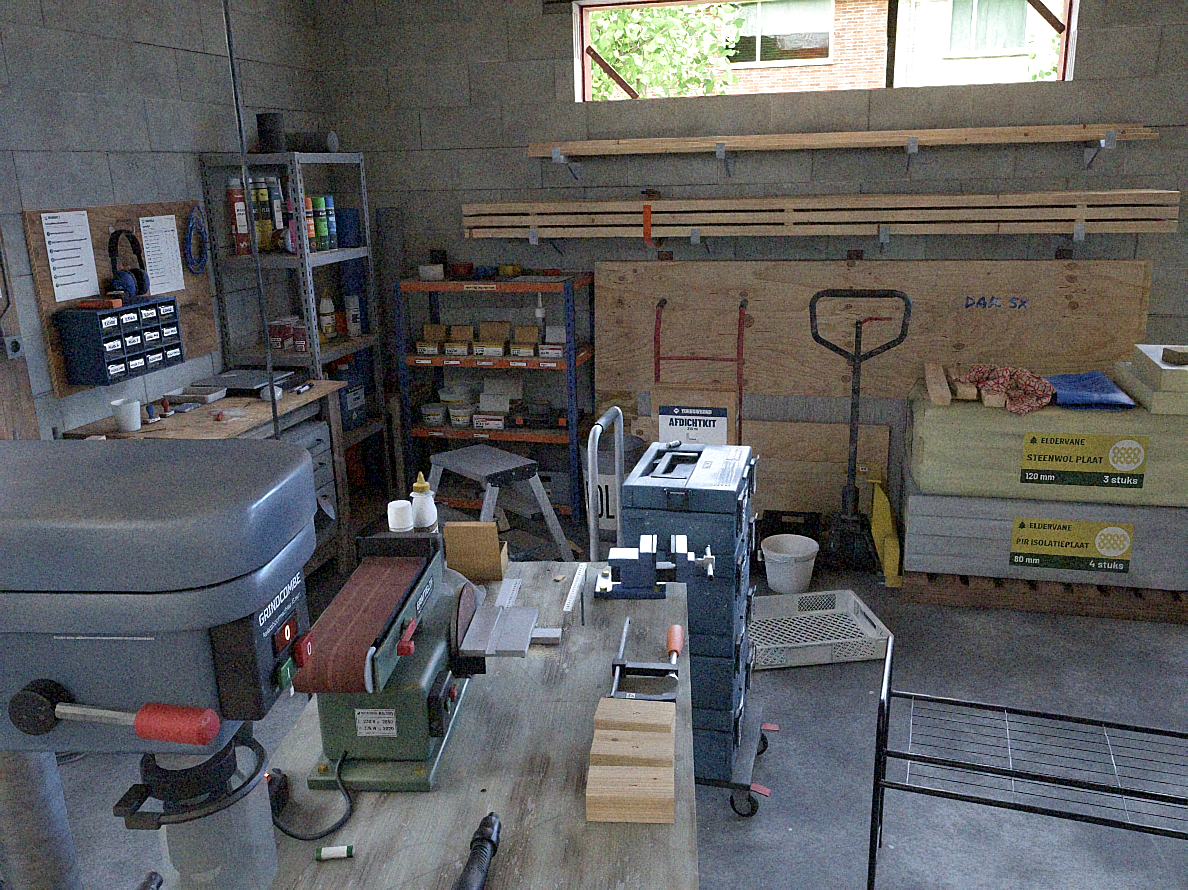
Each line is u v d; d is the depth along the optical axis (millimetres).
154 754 703
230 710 635
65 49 3403
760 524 4804
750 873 2456
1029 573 3808
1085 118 4215
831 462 4604
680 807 1372
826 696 3253
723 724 2553
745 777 2615
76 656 624
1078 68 4171
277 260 4156
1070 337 4331
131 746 640
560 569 2190
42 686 620
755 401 4672
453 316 5196
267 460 665
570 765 1474
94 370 3413
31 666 629
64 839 733
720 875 2451
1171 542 3645
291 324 4611
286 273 4788
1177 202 3838
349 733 1446
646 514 2444
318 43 4973
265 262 4173
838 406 4579
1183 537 3630
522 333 4806
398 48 4878
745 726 2851
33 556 569
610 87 9780
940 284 4426
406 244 5151
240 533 584
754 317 4660
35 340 3333
